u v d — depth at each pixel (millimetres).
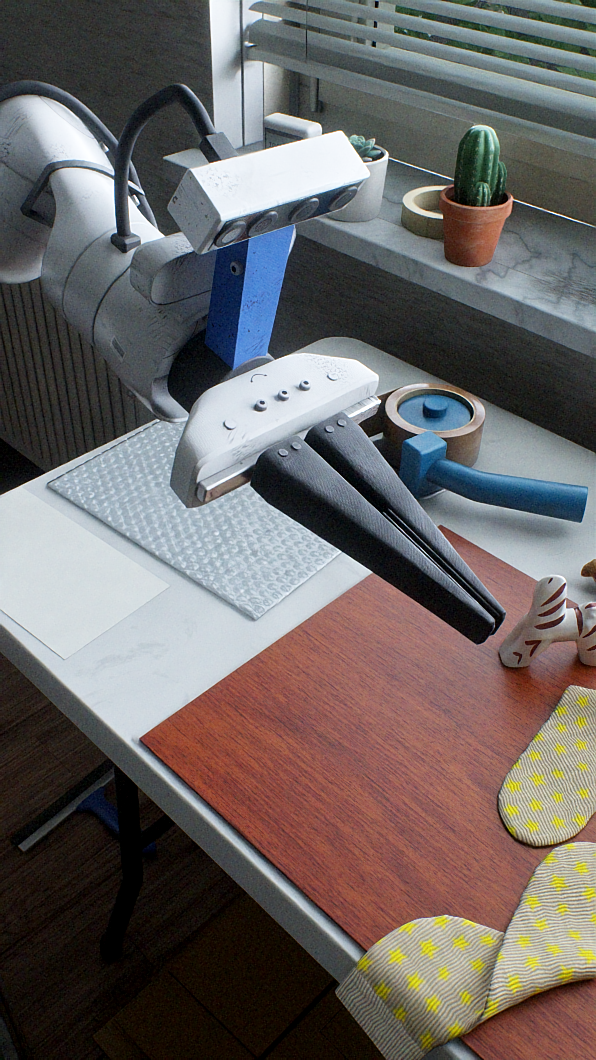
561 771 687
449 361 1196
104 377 1558
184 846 1451
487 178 1012
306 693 746
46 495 938
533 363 1105
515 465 986
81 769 1555
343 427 471
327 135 422
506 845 647
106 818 1462
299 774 688
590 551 884
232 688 749
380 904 613
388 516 443
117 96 1431
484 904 614
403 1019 563
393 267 1112
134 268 429
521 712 734
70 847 1447
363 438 469
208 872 1419
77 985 1289
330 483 445
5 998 1023
